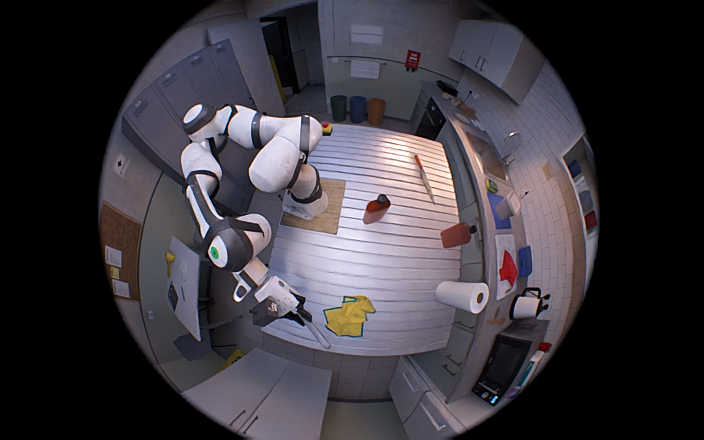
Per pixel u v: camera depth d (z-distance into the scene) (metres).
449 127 0.971
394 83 1.527
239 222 0.218
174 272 0.541
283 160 0.291
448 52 0.745
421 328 0.454
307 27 1.253
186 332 0.459
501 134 0.713
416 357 0.770
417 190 0.694
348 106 2.079
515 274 0.411
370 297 0.513
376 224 0.628
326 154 0.777
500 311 0.353
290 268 0.554
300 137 0.310
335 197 0.662
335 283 0.546
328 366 0.901
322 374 0.778
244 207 1.465
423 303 0.492
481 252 0.586
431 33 0.572
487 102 0.758
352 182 0.706
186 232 0.878
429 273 0.542
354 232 0.615
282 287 0.310
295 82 2.409
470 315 0.494
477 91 0.841
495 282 0.428
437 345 0.396
